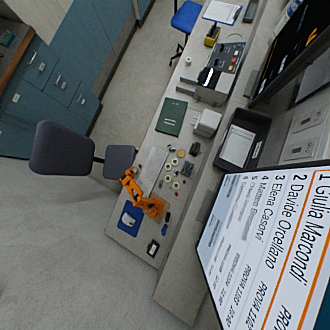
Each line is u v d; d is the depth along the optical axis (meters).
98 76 1.427
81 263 0.431
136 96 1.567
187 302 0.386
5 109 0.779
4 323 0.235
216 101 0.572
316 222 0.109
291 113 0.353
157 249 0.540
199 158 0.582
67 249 0.455
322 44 0.200
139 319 0.353
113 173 0.954
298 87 0.361
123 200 0.614
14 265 0.331
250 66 0.462
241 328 0.135
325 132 0.225
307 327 0.088
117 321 0.325
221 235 0.254
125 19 1.458
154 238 0.564
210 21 0.679
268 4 0.486
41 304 0.286
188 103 0.630
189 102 0.630
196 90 0.567
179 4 1.670
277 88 0.375
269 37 0.454
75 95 1.189
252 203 0.203
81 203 0.808
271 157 0.365
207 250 0.285
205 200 0.413
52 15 0.862
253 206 0.198
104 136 1.561
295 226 0.125
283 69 0.268
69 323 0.280
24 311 0.263
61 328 0.266
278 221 0.146
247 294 0.146
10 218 0.457
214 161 0.417
